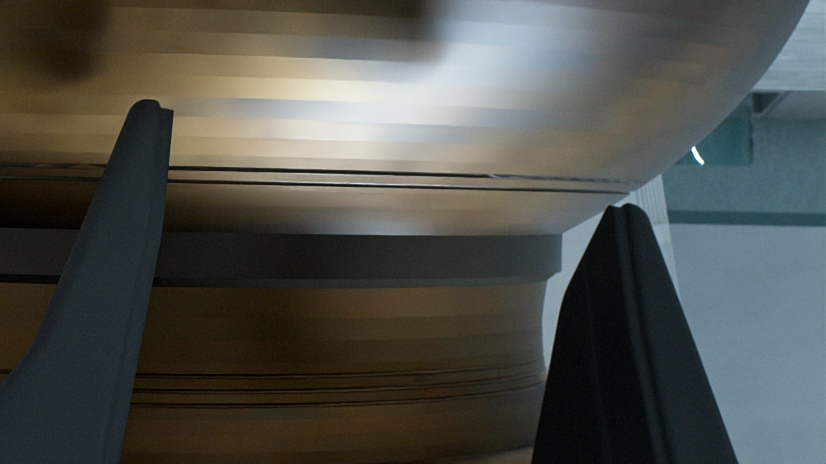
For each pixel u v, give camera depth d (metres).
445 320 0.198
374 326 0.193
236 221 0.184
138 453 0.185
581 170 0.193
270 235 0.187
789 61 1.296
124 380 0.142
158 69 0.168
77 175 0.178
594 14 0.175
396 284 0.193
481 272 0.199
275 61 0.169
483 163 0.184
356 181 0.181
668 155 0.205
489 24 0.171
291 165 0.178
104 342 0.143
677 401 0.150
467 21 0.170
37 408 0.138
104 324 0.144
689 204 2.209
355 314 0.192
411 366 0.195
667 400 0.150
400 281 0.193
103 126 0.173
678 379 0.151
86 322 0.144
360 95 0.172
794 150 2.180
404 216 0.189
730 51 0.192
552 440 0.167
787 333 2.180
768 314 2.186
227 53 0.168
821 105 1.852
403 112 0.175
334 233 0.189
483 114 0.178
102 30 0.166
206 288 0.187
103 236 0.151
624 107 0.187
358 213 0.186
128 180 0.155
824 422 2.169
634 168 0.201
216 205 0.182
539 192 0.193
